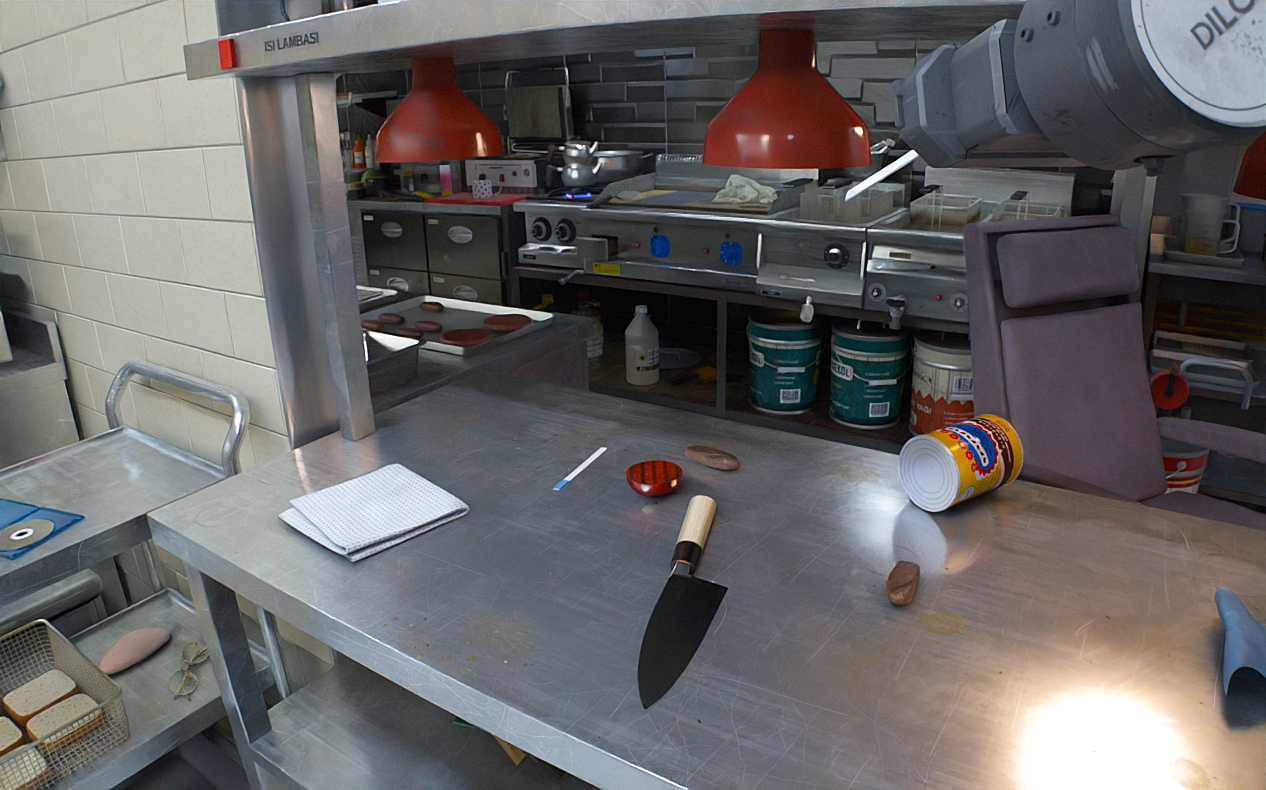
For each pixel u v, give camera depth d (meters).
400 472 0.972
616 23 0.550
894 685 0.610
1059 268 1.749
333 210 1.004
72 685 1.142
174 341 1.241
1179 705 0.559
